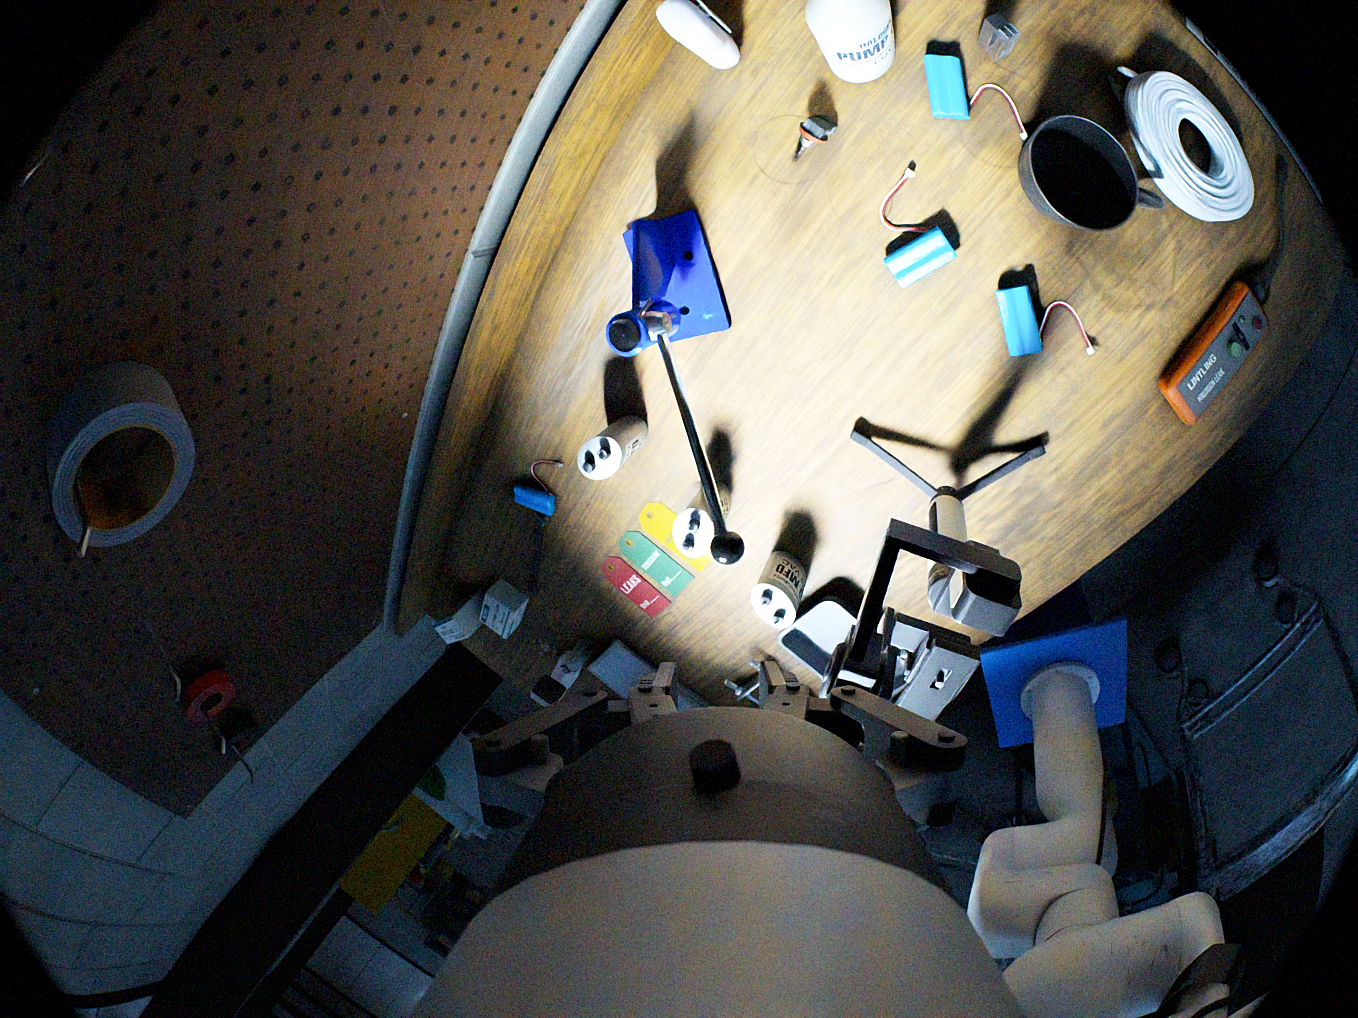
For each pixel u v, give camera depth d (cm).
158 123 10.3
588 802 6.5
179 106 10.7
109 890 37.2
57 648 21.9
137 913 47.9
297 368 37.2
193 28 6.3
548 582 95.7
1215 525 101.7
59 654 22.3
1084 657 55.4
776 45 36.0
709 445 66.9
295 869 125.9
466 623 101.7
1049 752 50.2
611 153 49.7
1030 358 44.3
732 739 7.5
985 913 34.3
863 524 63.9
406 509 84.4
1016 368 45.6
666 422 67.6
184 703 44.1
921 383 51.5
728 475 68.3
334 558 66.2
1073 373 42.7
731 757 6.1
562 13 27.2
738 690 87.3
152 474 23.3
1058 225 35.3
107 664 29.7
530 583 96.6
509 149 41.8
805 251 48.8
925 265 42.9
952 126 34.6
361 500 63.5
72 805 27.9
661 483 73.3
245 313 27.7
